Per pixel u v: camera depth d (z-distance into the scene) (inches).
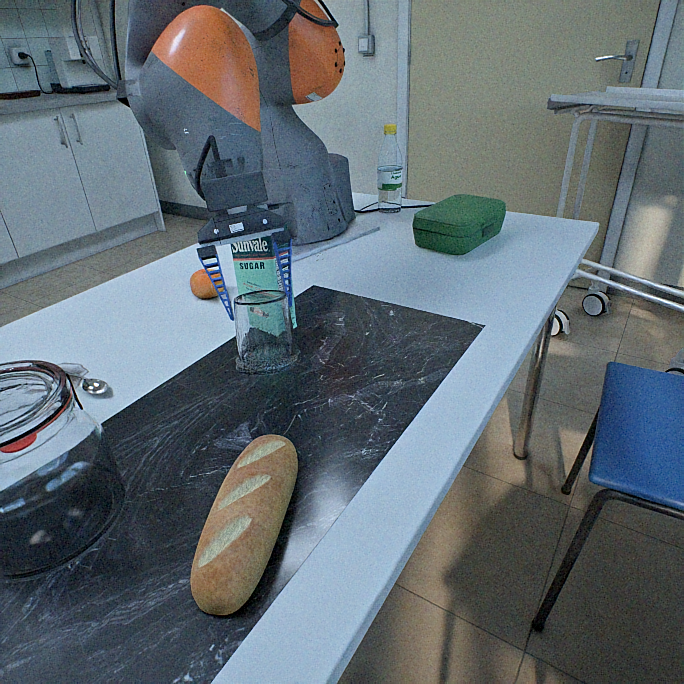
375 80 103.15
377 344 30.43
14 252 110.34
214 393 26.85
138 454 23.07
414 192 109.91
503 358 28.64
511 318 32.56
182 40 22.58
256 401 26.10
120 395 27.09
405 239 45.91
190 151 23.80
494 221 43.36
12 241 109.59
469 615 45.16
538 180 95.33
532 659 41.80
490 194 101.33
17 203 108.45
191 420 25.00
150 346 31.39
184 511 20.14
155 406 26.09
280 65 37.95
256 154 24.60
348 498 20.36
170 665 15.16
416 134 103.81
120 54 137.36
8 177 105.76
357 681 40.92
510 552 50.44
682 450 36.47
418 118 102.08
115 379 28.42
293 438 23.56
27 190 109.50
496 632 43.79
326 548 18.45
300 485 21.06
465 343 30.12
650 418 39.56
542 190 95.76
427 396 25.87
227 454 22.83
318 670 14.90
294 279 39.27
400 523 19.26
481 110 95.06
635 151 84.56
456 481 58.69
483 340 30.39
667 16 74.82
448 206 44.12
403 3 93.22
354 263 41.54
